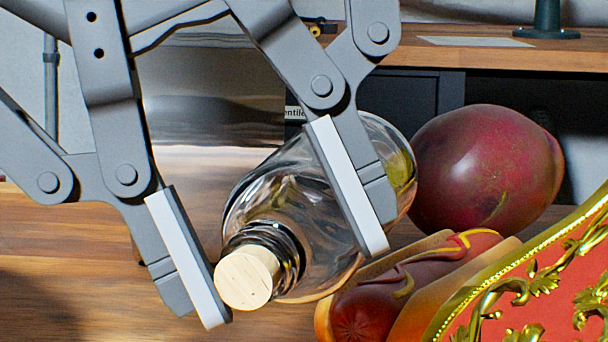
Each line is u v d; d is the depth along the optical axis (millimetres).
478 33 2604
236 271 383
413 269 549
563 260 291
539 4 2526
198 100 637
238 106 637
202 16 384
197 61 642
